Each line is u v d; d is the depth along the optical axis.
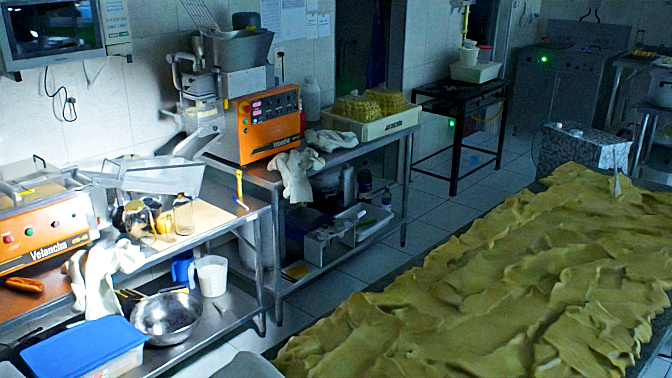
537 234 2.206
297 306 3.216
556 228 2.233
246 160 2.794
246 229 3.044
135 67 2.740
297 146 3.107
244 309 2.856
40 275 2.110
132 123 2.809
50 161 2.553
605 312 1.732
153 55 2.794
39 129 2.479
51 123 2.510
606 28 5.557
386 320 1.685
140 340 2.417
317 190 3.620
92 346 2.387
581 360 1.560
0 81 2.126
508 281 1.895
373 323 1.675
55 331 2.554
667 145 5.117
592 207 2.420
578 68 5.269
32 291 1.995
